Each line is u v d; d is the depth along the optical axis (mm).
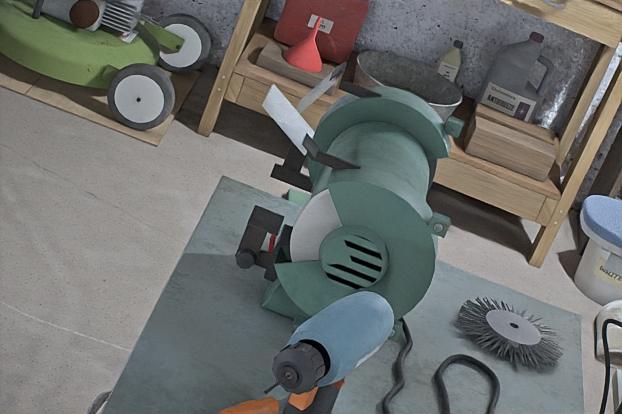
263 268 1928
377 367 1810
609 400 3825
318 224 1699
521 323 2008
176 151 4216
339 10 4508
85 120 4183
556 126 4792
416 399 1776
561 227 4730
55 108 4183
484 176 4299
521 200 4313
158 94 4169
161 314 1741
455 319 1992
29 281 3348
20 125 4013
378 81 4572
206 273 1864
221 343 1732
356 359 1362
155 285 3532
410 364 1844
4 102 4101
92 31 4329
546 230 4338
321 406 1399
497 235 4495
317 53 4351
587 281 4329
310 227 1702
